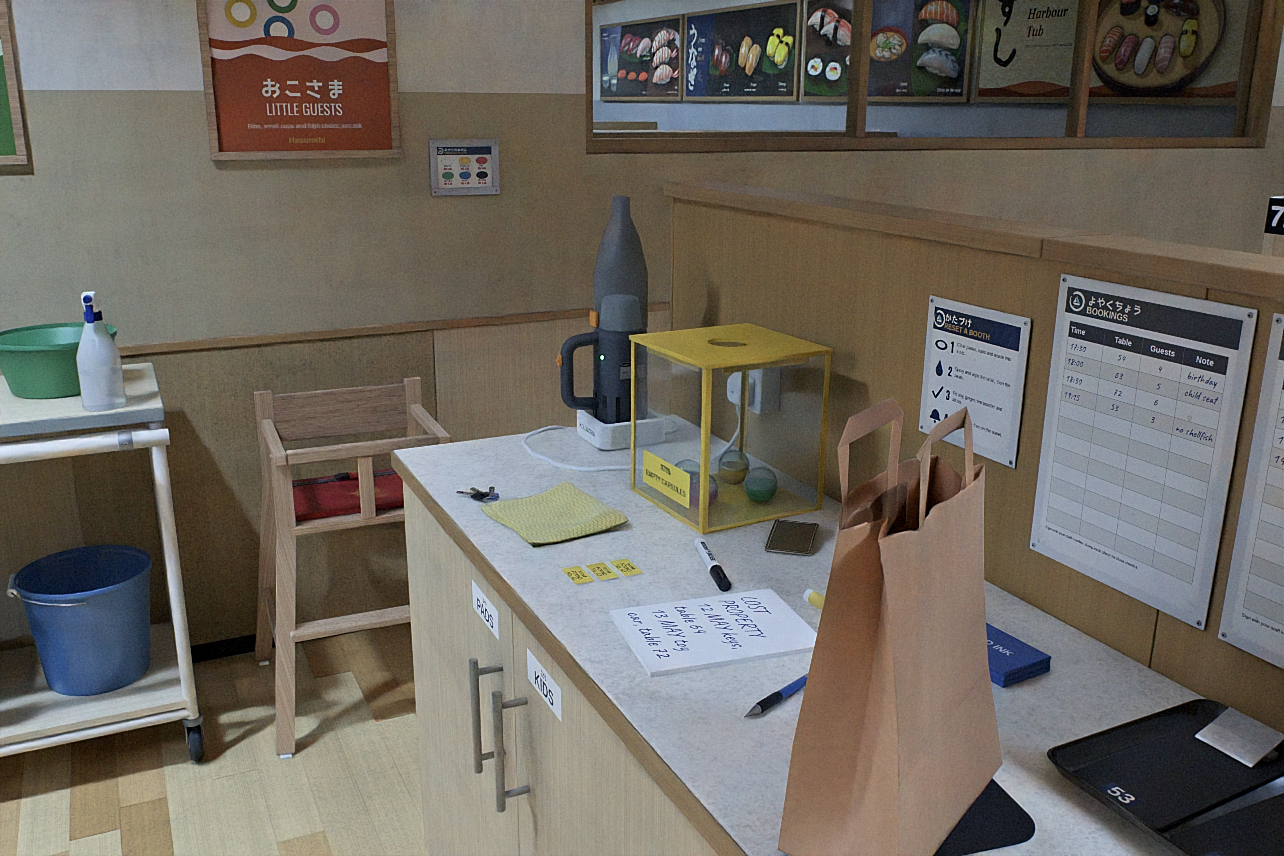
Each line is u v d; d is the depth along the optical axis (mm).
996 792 922
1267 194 4346
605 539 1460
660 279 3239
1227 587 1045
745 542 1454
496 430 3111
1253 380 1001
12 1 2360
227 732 2588
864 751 810
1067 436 1204
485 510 1545
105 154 2516
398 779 2417
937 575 812
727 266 1831
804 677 1094
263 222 2709
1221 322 1018
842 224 1511
